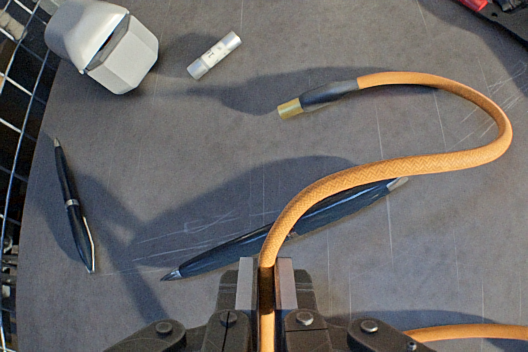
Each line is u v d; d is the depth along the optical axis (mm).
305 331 108
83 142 296
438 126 180
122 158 267
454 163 117
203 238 215
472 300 145
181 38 287
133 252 233
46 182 304
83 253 238
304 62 228
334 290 175
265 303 151
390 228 174
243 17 265
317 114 211
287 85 227
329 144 202
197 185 229
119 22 253
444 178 170
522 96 163
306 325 111
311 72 223
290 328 110
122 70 261
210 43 270
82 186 278
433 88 187
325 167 199
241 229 207
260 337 155
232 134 232
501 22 170
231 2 278
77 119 312
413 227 169
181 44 284
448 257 157
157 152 254
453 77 184
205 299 201
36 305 261
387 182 171
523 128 159
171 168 243
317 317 114
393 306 160
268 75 236
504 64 173
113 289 230
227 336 106
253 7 265
